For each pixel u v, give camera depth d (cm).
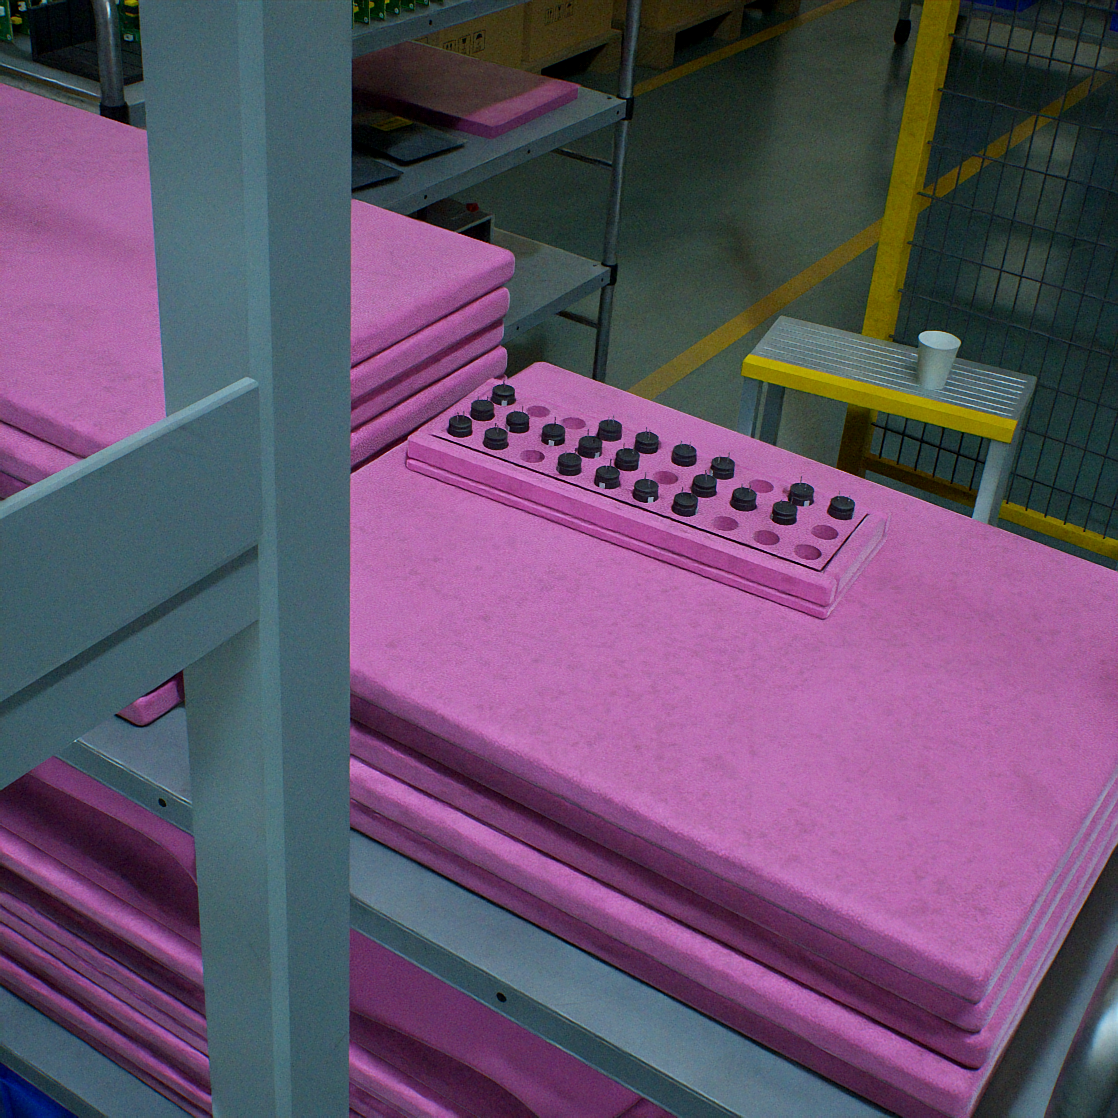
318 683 37.8
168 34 29.5
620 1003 103.2
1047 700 108.0
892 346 312.6
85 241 136.6
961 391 298.8
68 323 123.8
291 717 37.3
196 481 31.5
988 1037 91.8
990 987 88.7
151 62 30.0
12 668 29.0
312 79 30.2
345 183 32.1
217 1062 44.9
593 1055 102.2
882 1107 97.9
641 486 119.5
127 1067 148.5
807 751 101.8
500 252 140.9
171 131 30.5
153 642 32.5
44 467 112.9
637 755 100.4
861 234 493.3
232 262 31.1
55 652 29.8
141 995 140.4
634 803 97.1
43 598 29.1
